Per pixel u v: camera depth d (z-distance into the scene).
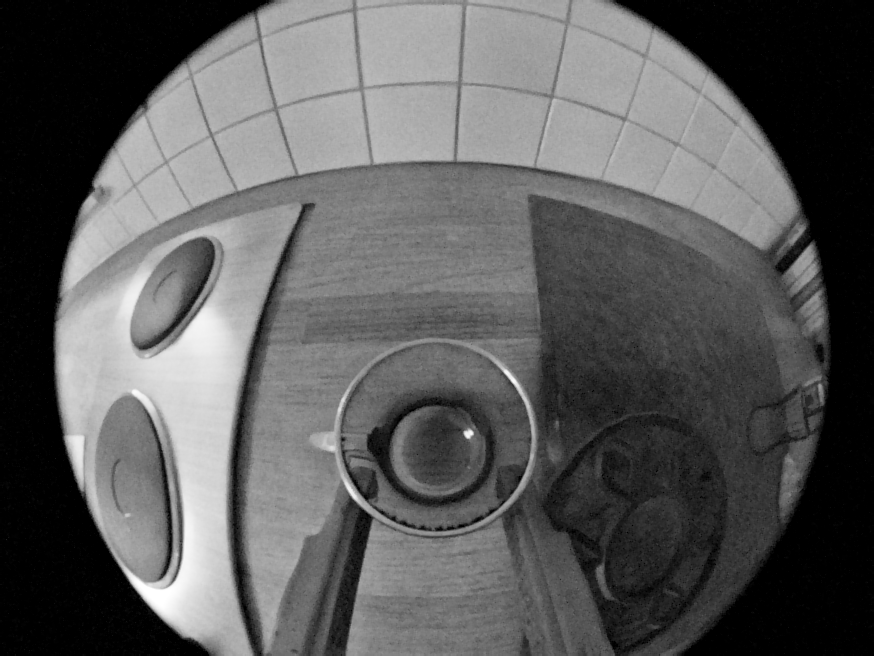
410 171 0.280
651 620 0.076
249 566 0.112
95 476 0.089
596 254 0.224
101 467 0.097
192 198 0.258
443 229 0.233
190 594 0.080
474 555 0.127
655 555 0.114
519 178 0.282
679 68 0.102
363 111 0.220
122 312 0.185
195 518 0.113
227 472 0.132
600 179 0.298
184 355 0.165
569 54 0.146
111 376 0.148
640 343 0.184
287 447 0.150
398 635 0.101
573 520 0.126
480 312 0.195
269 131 0.214
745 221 0.276
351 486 0.067
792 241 0.207
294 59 0.140
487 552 0.128
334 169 0.291
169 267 0.199
